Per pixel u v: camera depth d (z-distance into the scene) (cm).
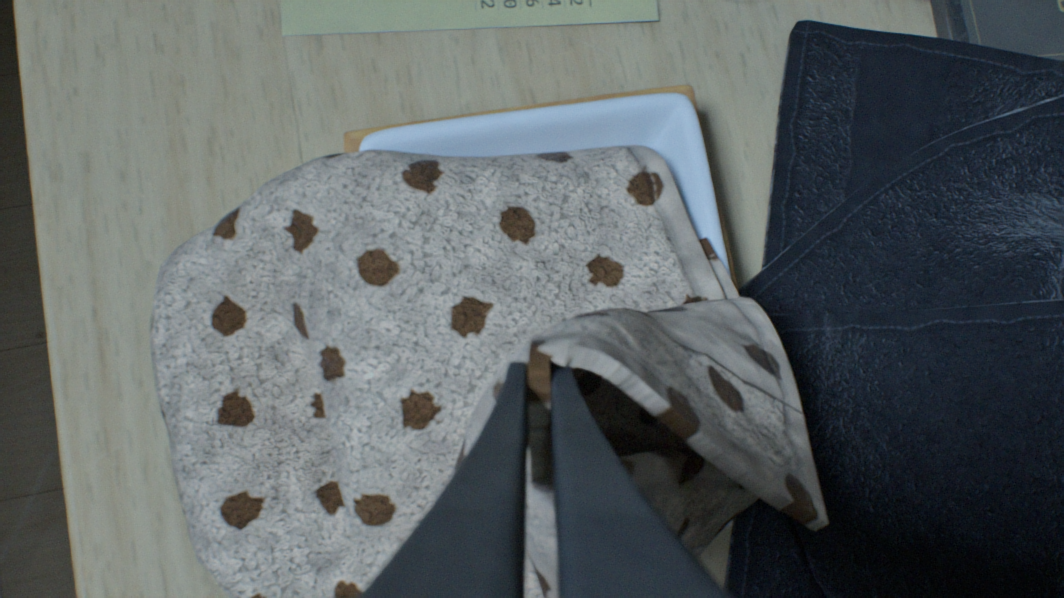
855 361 33.1
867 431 32.9
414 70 35.4
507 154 31.1
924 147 35.5
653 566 10.0
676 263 28.7
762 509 32.9
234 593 29.0
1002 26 36.0
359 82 35.1
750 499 28.6
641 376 18.2
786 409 23.6
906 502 32.4
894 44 36.0
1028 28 36.1
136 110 34.2
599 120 30.6
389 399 27.1
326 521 29.3
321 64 35.1
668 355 20.7
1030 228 33.9
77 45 34.5
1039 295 32.5
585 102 30.4
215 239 29.3
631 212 29.0
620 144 31.7
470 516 11.2
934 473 32.6
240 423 29.7
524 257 27.9
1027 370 32.2
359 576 29.2
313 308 28.6
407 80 35.3
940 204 35.1
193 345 29.7
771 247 34.8
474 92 35.4
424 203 27.4
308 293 28.9
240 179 34.1
